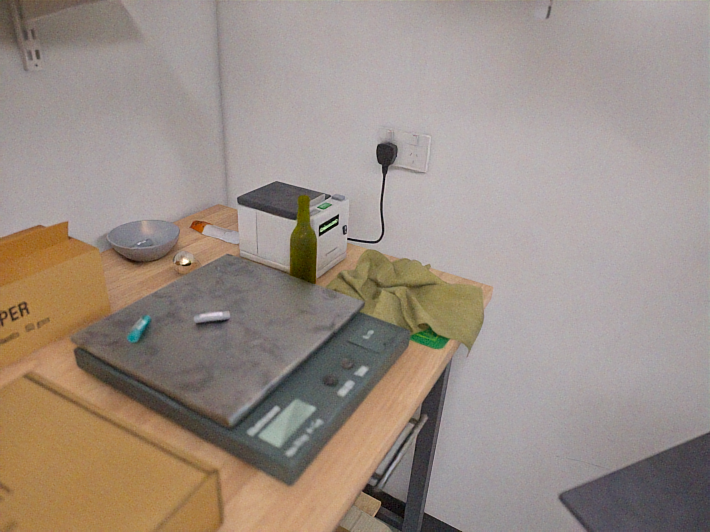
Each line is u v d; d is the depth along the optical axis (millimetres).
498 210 1021
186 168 1232
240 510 558
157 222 1108
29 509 449
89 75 958
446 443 1329
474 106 967
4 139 859
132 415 670
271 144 1242
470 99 965
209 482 494
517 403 1173
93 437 525
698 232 859
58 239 823
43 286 756
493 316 1118
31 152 905
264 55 1156
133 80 1041
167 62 1100
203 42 1170
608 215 921
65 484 474
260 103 1212
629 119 847
